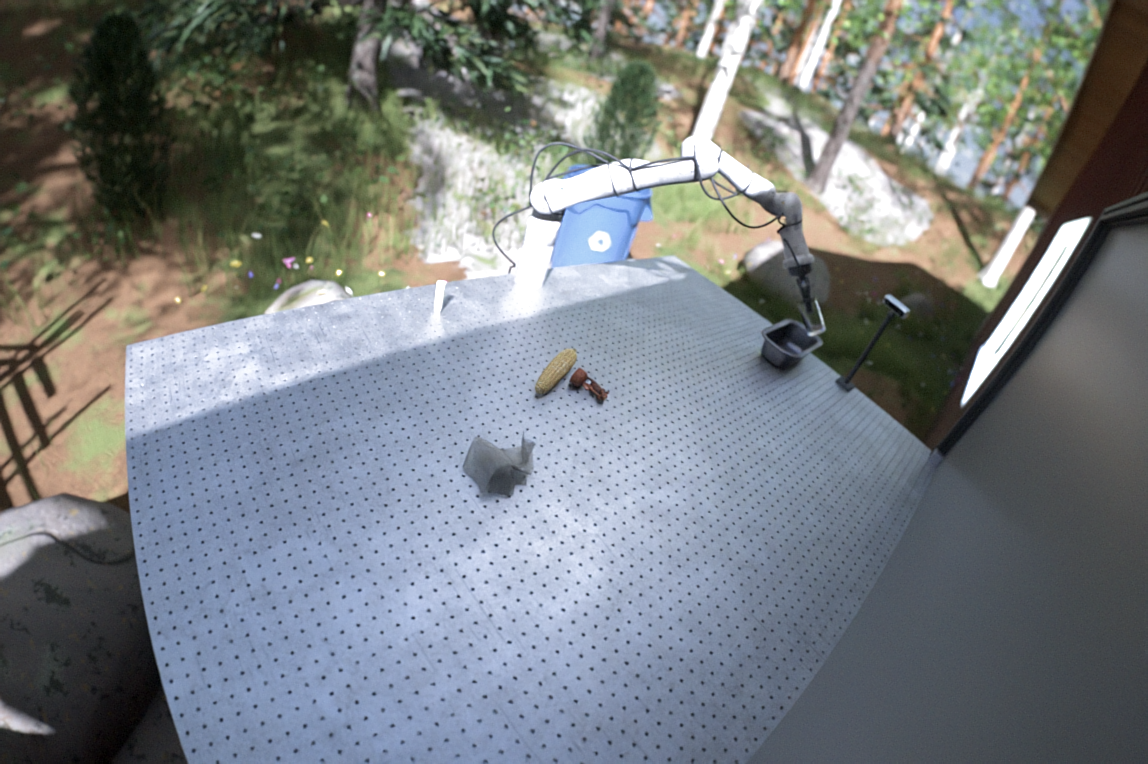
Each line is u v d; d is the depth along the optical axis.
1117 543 0.220
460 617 0.645
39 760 0.503
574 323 1.352
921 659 0.400
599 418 1.070
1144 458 0.244
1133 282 0.473
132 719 0.821
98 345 1.822
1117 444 0.305
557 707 0.576
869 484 1.137
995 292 7.073
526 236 1.361
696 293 1.749
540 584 0.724
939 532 0.734
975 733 0.220
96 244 2.099
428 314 1.205
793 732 0.527
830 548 0.930
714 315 1.644
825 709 0.511
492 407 1.007
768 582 0.828
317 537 0.670
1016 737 0.179
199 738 0.392
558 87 6.988
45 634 0.652
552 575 0.742
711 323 1.588
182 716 0.407
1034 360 0.923
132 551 1.000
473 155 4.470
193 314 2.219
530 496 0.855
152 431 0.695
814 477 1.103
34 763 0.492
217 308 2.315
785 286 4.279
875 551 0.952
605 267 1.708
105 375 1.713
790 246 1.272
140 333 1.985
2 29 1.847
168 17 2.802
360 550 0.679
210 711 0.423
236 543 0.613
